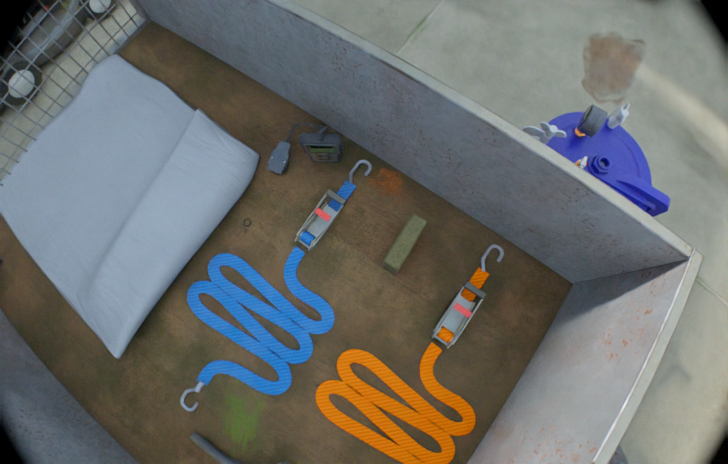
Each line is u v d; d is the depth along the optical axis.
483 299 0.702
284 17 0.522
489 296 0.703
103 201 0.751
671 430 0.989
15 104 1.221
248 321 0.694
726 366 1.026
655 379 1.028
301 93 0.728
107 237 0.728
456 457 0.637
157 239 0.663
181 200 0.674
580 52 1.296
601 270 0.586
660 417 1.001
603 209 0.452
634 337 0.434
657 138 1.213
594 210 0.466
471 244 0.726
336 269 0.719
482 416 0.653
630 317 0.467
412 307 0.700
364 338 0.688
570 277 0.687
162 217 0.666
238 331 0.690
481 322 0.692
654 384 1.025
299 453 0.643
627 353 0.428
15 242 0.740
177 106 0.796
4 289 0.715
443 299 0.703
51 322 0.699
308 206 0.749
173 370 0.677
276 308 0.703
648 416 1.003
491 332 0.688
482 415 0.654
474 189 0.630
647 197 0.734
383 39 1.310
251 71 0.784
